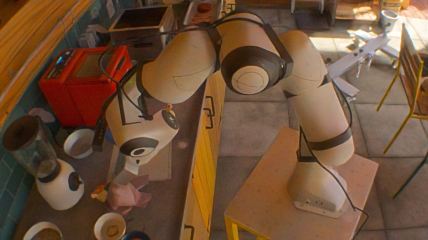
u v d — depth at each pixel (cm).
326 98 68.7
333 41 334.8
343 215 99.1
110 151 125.8
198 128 133.2
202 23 61.1
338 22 363.8
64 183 101.4
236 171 226.7
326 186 95.4
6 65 97.8
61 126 139.1
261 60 54.3
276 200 104.6
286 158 116.1
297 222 98.7
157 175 116.2
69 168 105.7
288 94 68.5
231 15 63.9
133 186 110.3
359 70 281.1
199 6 200.5
